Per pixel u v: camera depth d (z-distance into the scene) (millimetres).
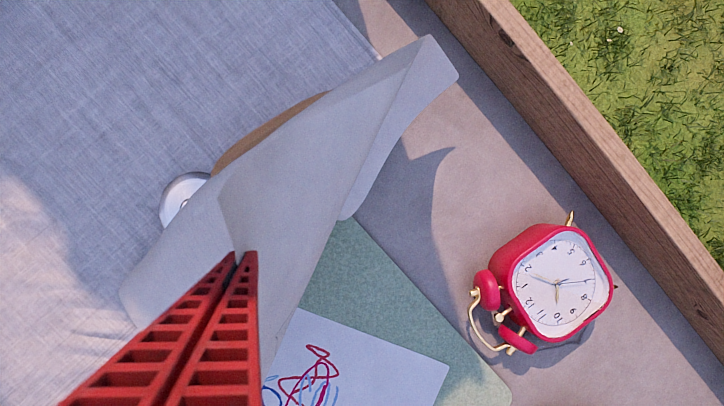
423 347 405
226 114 382
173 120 376
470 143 415
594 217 434
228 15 382
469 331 416
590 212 434
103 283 368
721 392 458
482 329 418
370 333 398
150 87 373
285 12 389
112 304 369
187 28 377
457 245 414
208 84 380
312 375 390
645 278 443
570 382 432
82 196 366
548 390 428
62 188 363
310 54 392
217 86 381
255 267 151
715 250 1865
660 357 446
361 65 399
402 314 402
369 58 400
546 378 428
